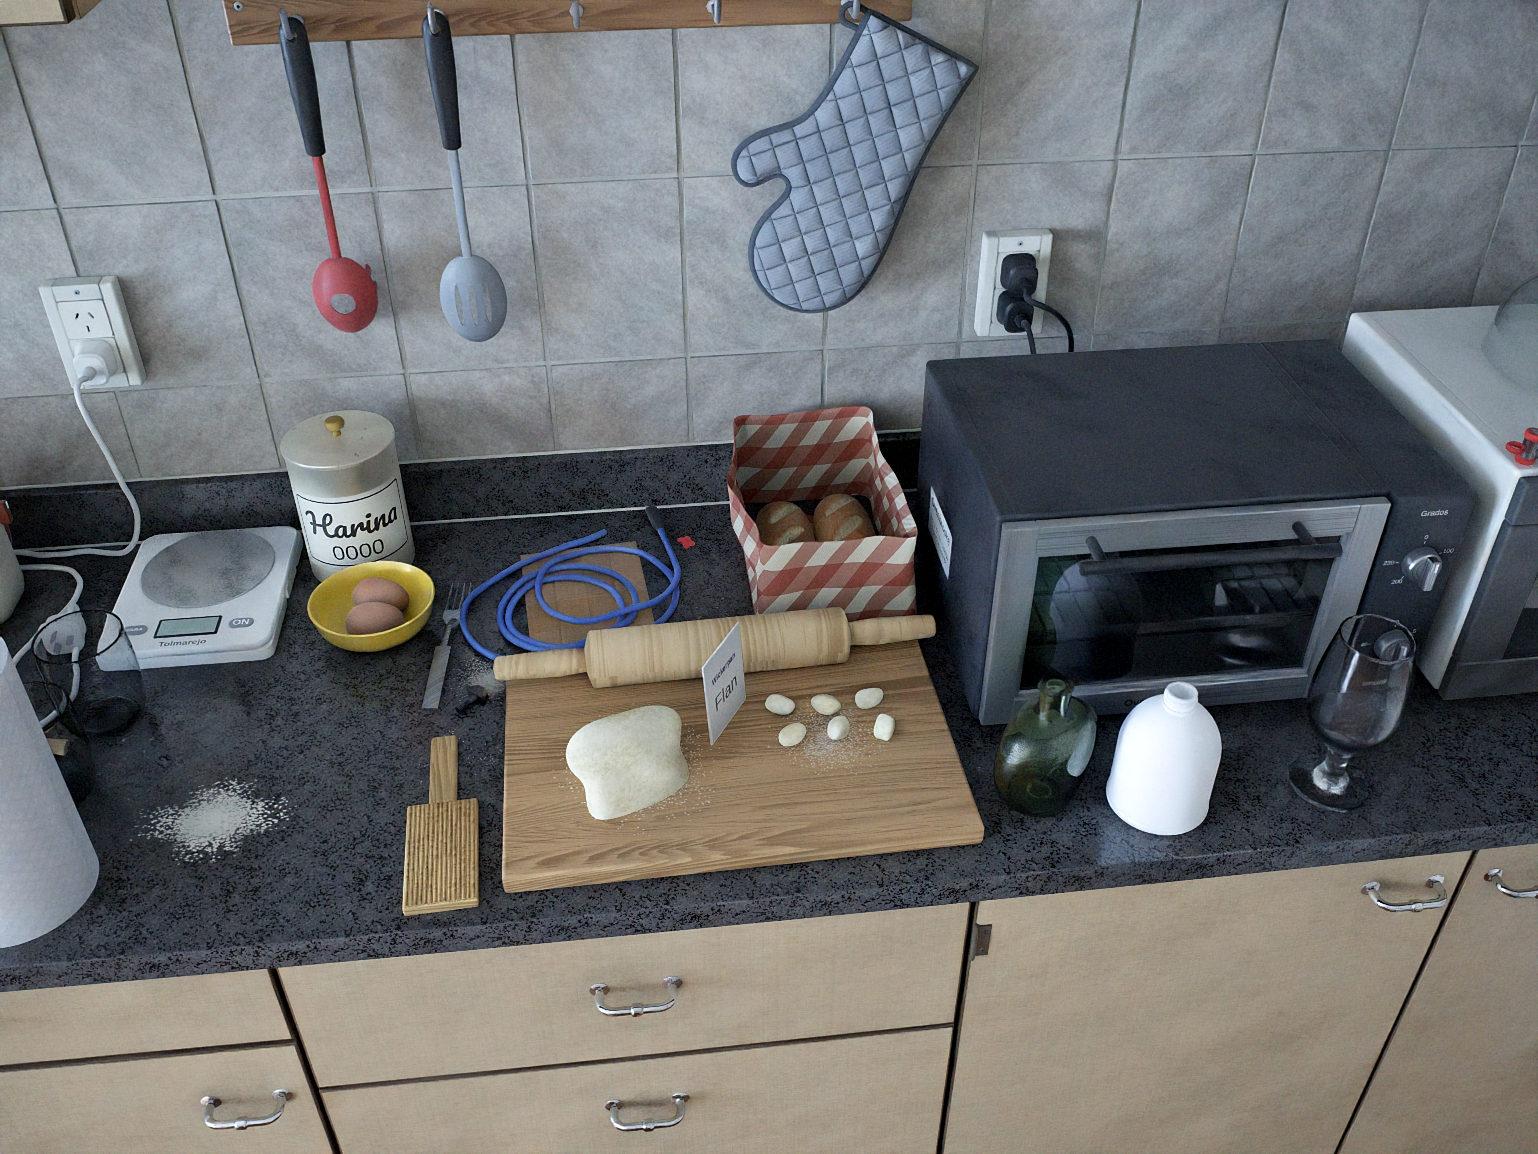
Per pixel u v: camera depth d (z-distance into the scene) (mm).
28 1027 1144
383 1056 1224
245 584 1406
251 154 1293
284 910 1094
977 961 1246
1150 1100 1425
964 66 1275
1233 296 1515
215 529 1510
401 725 1270
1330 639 1230
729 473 1411
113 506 1477
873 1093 1353
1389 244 1499
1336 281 1519
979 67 1330
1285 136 1410
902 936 1211
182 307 1375
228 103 1263
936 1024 1303
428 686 1305
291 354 1420
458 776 1217
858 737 1229
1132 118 1379
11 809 1007
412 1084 1254
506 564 1475
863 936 1204
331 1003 1172
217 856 1140
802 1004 1252
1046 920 1223
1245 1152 1515
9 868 1026
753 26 1281
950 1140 1423
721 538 1514
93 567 1470
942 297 1473
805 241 1361
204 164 1294
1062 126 1375
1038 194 1415
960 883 1124
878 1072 1332
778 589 1321
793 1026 1270
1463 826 1167
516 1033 1227
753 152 1302
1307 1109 1477
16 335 1370
